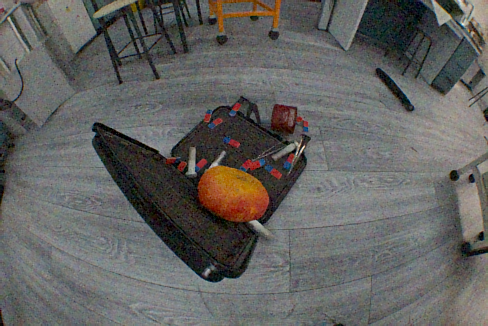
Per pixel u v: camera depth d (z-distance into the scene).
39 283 0.319
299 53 0.883
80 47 1.118
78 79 0.892
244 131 0.610
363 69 0.868
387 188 0.534
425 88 0.907
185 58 0.853
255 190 0.377
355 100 0.724
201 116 0.660
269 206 0.502
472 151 0.646
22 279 0.288
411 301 0.332
